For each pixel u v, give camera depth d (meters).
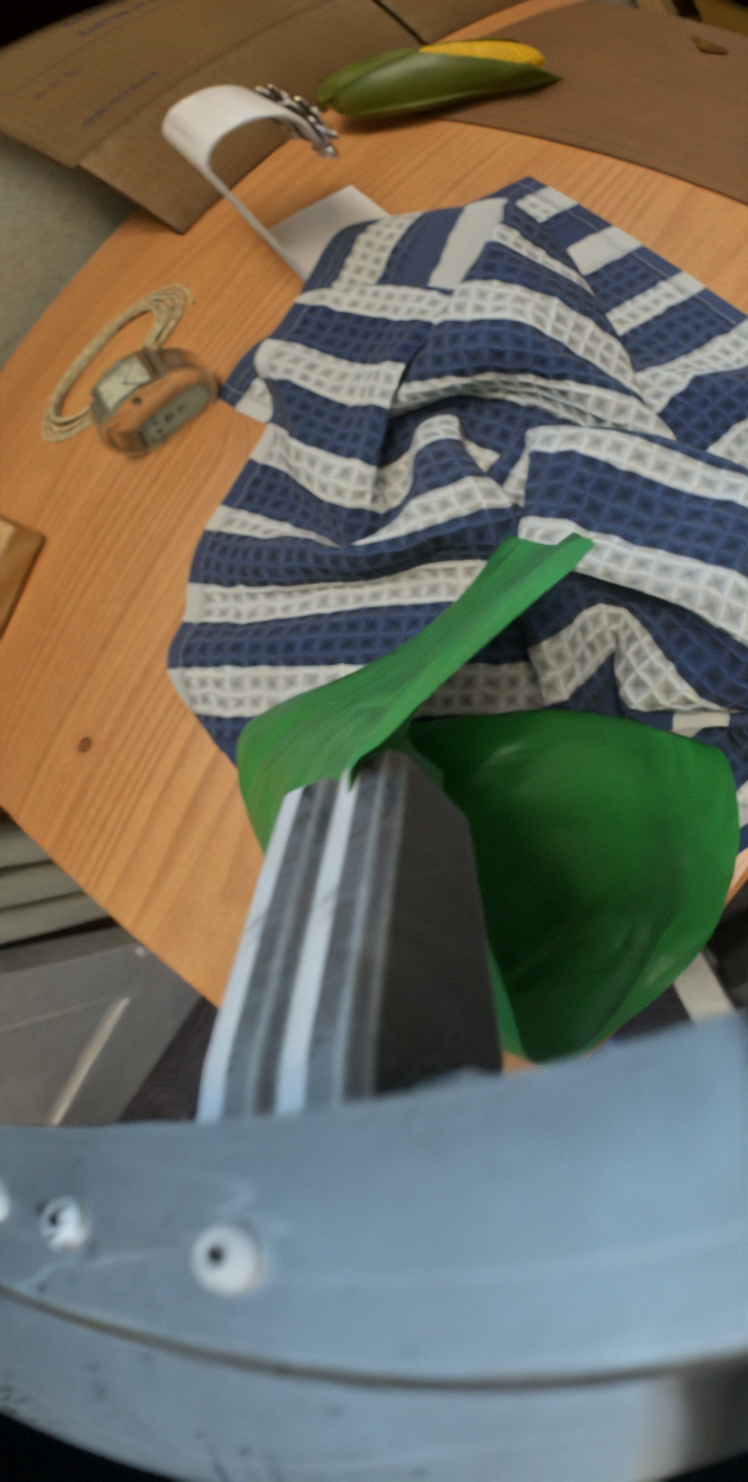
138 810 0.329
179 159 0.296
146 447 0.335
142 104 0.244
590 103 0.271
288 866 0.092
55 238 0.349
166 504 0.332
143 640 0.332
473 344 0.242
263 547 0.294
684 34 0.246
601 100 0.269
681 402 0.256
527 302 0.236
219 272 0.334
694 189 0.260
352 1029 0.064
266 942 0.081
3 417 0.377
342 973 0.070
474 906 0.098
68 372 0.353
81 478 0.350
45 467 0.360
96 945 0.810
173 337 0.339
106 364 0.352
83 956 0.774
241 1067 0.066
